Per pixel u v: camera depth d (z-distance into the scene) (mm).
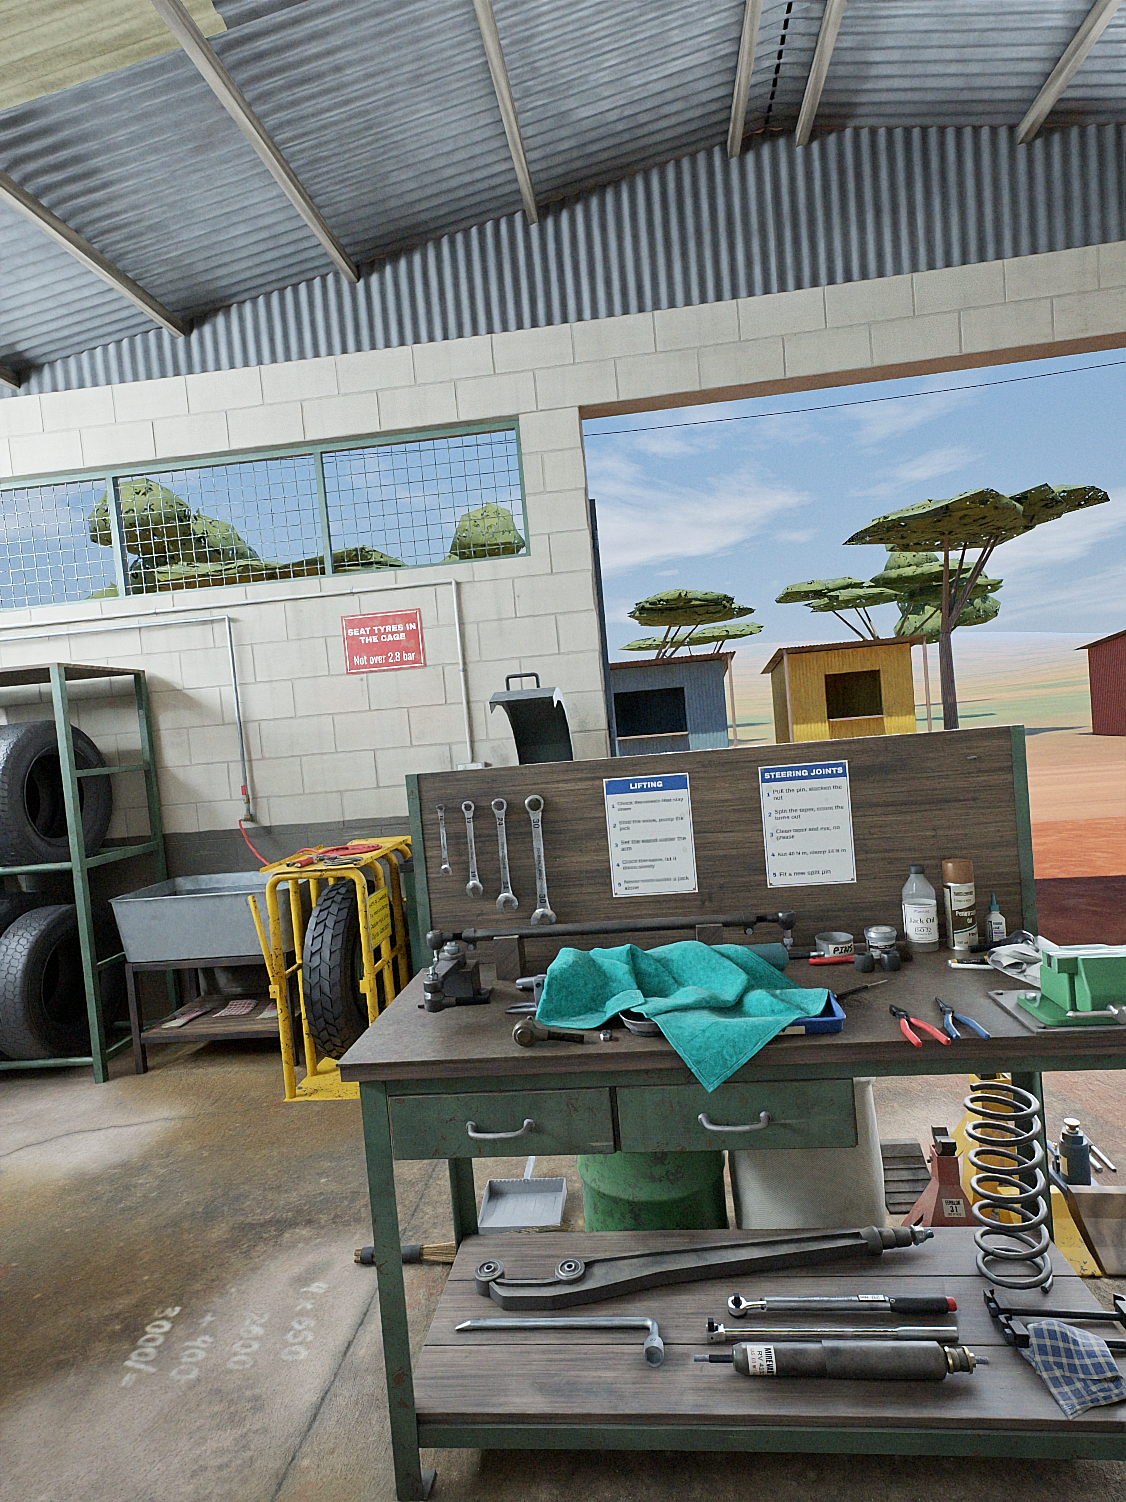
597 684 4090
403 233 4061
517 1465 1642
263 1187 2745
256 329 4273
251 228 3763
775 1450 1514
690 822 2016
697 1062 1445
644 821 2028
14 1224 2670
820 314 3893
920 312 3847
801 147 3944
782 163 3963
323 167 3528
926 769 1953
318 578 4294
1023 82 3603
